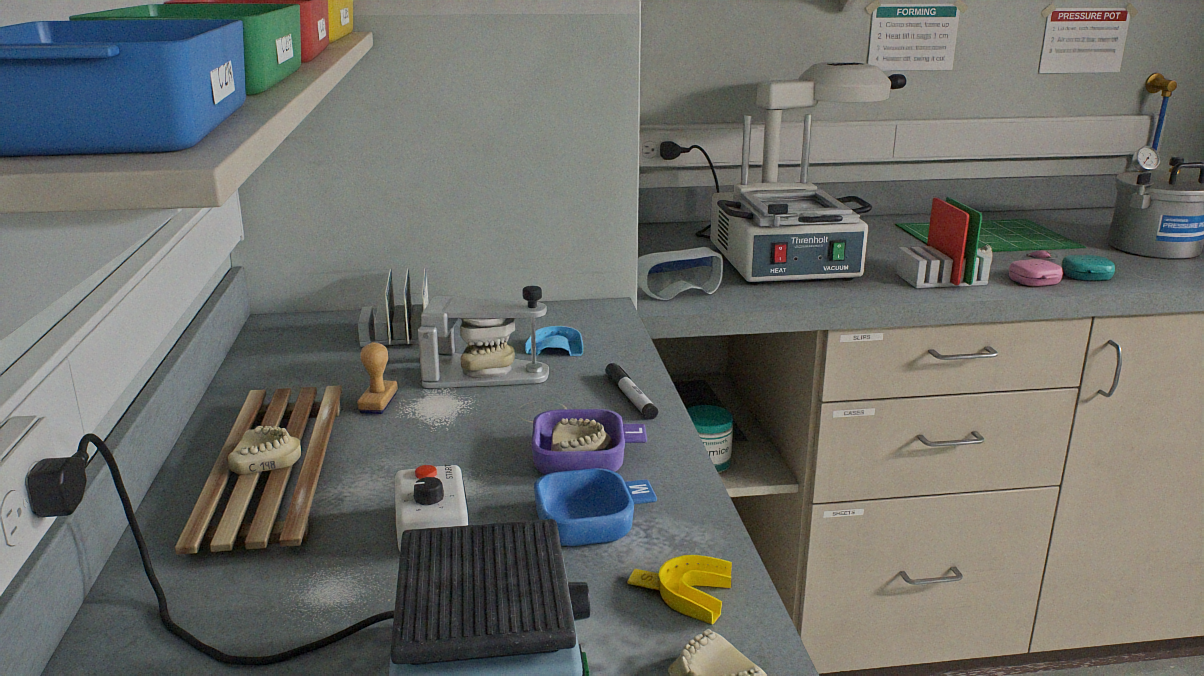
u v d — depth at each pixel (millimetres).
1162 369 1746
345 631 755
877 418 1698
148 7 836
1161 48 2136
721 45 1998
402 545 722
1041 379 1717
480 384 1202
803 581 1815
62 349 767
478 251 1464
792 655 743
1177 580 1932
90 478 841
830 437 1698
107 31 638
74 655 741
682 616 786
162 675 721
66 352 774
